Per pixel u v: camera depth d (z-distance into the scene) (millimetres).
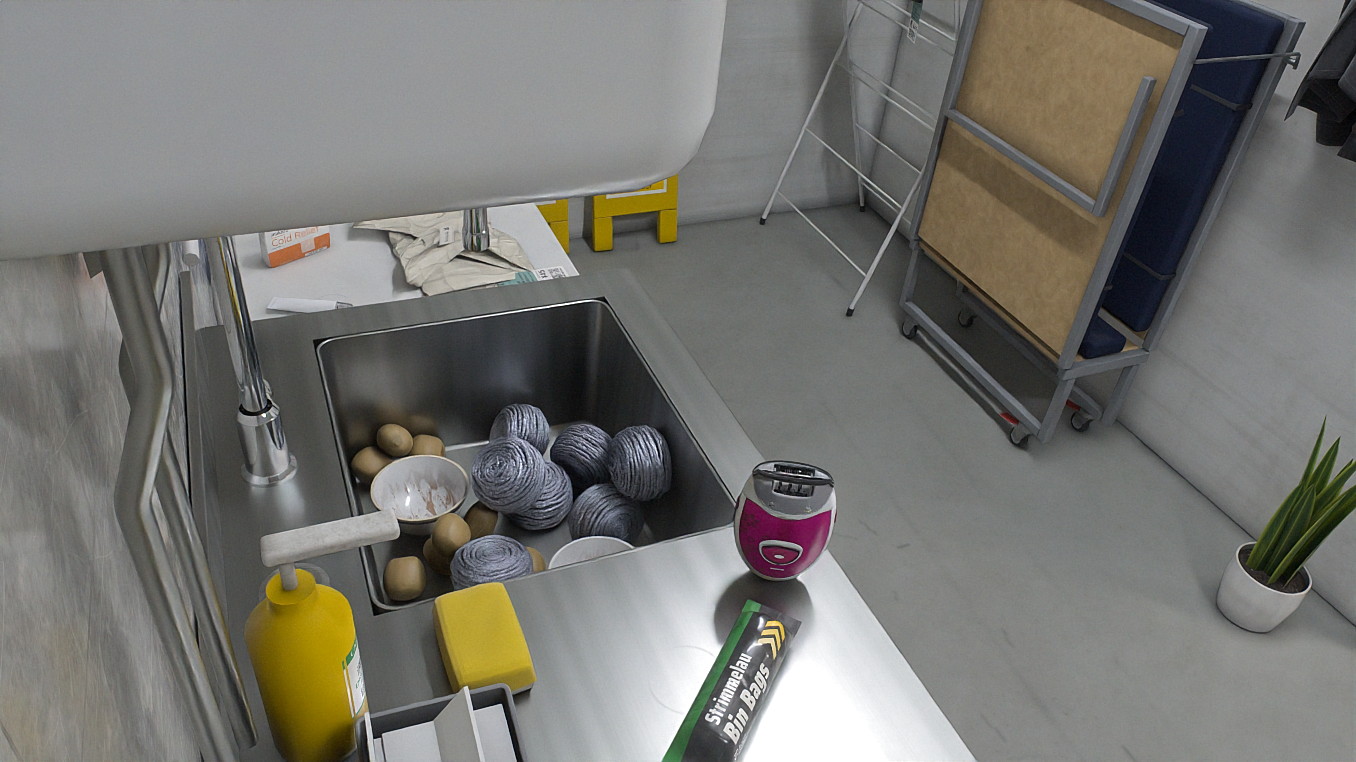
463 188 282
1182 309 2382
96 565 468
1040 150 2224
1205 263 2301
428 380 1271
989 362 2804
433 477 1253
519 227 1648
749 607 879
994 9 2282
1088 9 2033
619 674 841
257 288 1438
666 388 1165
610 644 865
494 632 821
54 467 425
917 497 2326
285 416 1069
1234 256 2229
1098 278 2116
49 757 345
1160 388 2483
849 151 3400
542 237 1628
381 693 807
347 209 273
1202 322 2336
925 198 2632
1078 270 2181
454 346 1260
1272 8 2050
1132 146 1990
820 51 3120
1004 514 2305
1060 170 2179
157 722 543
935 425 2552
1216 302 2292
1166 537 2288
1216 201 2116
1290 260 2108
